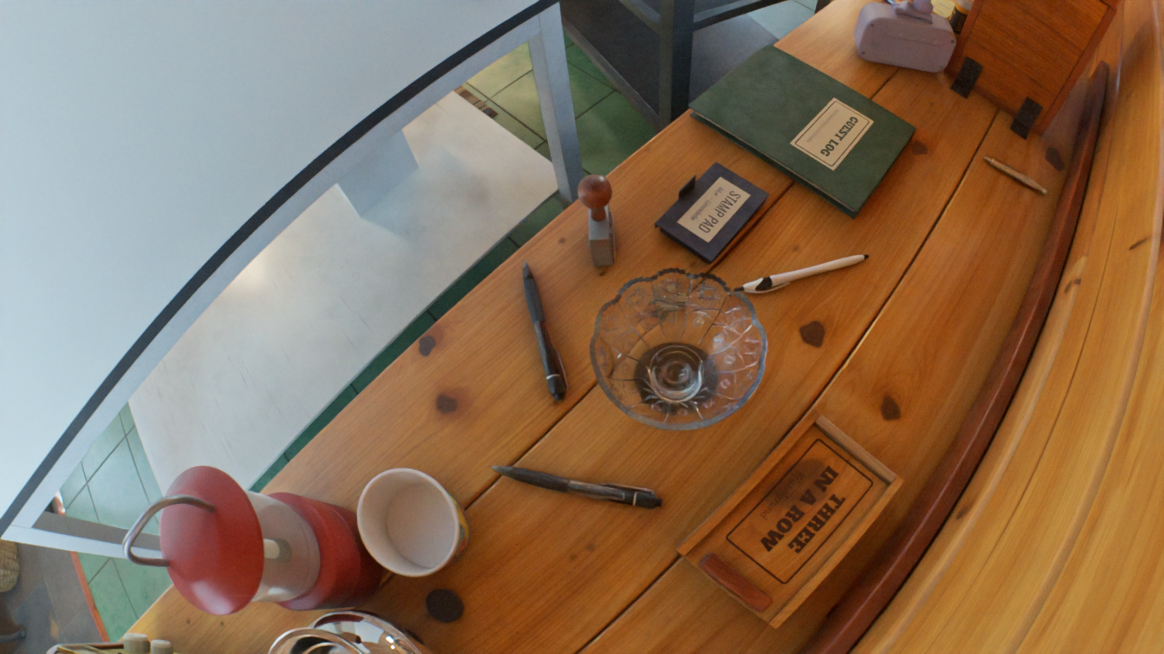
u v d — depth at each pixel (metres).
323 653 0.261
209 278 0.575
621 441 0.428
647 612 0.348
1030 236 0.549
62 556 0.729
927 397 0.449
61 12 0.237
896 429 0.433
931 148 0.614
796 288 0.509
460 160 1.386
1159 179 0.320
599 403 0.445
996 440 0.371
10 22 0.192
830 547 0.344
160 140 0.413
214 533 0.189
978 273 0.521
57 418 0.359
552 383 0.440
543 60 0.966
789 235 0.541
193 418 0.929
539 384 0.452
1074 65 0.534
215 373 1.005
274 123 0.555
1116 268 0.333
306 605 0.254
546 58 0.959
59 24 0.241
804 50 0.701
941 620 0.230
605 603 0.350
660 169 0.581
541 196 1.327
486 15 0.762
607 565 0.369
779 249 0.532
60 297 0.341
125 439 1.036
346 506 0.373
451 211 1.297
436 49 0.724
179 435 0.896
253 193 0.576
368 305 1.147
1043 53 0.560
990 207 0.569
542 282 0.506
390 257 1.220
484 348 0.467
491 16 0.772
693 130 0.613
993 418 0.386
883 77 0.680
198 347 1.036
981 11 0.591
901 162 0.599
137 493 0.949
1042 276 0.474
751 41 1.836
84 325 0.383
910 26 0.632
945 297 0.505
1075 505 0.199
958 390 0.451
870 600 0.310
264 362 1.041
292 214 0.670
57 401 0.357
